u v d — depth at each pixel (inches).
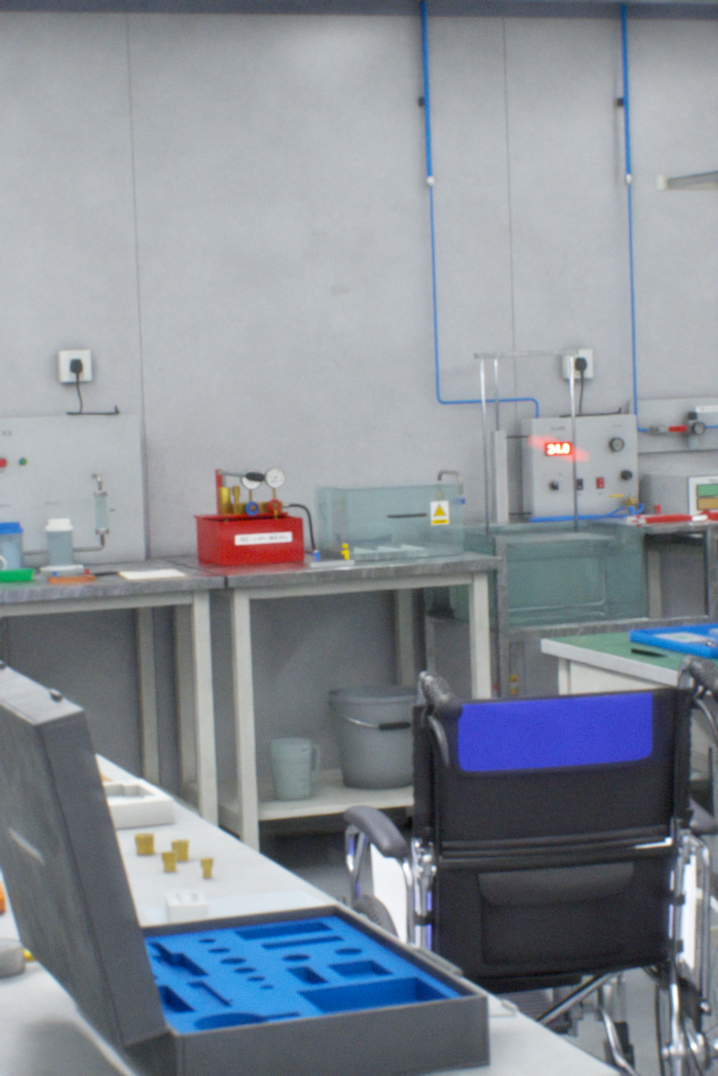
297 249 282.19
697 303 299.67
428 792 146.37
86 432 270.80
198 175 277.75
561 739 146.66
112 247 274.93
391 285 286.28
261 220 280.54
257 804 263.25
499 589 266.23
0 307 271.13
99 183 274.00
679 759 148.96
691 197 298.54
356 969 90.41
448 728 145.75
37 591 245.22
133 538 273.31
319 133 282.23
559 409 294.37
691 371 299.95
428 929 156.37
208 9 276.88
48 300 272.87
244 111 279.09
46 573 262.71
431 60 286.26
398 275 286.50
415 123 286.07
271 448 282.59
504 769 146.56
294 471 283.68
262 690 283.98
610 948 150.37
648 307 297.50
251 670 255.31
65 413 274.29
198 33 276.75
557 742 146.64
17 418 269.23
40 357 272.96
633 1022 201.81
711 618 275.07
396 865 151.64
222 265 279.32
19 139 270.70
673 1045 152.89
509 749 146.32
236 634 254.51
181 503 279.40
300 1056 81.01
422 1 283.67
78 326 274.18
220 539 263.56
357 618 287.36
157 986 87.89
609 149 294.52
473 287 289.73
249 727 255.59
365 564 259.61
